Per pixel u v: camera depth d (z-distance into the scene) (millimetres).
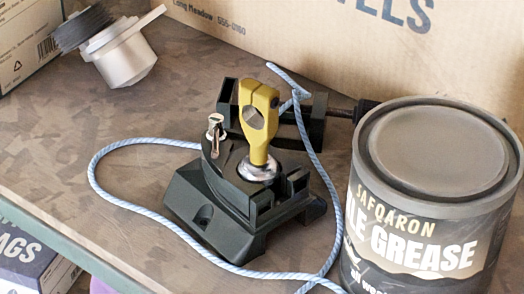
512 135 612
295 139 778
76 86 845
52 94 836
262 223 682
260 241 684
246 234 679
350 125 811
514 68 713
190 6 900
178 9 913
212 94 840
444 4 717
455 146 606
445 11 720
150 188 747
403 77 784
